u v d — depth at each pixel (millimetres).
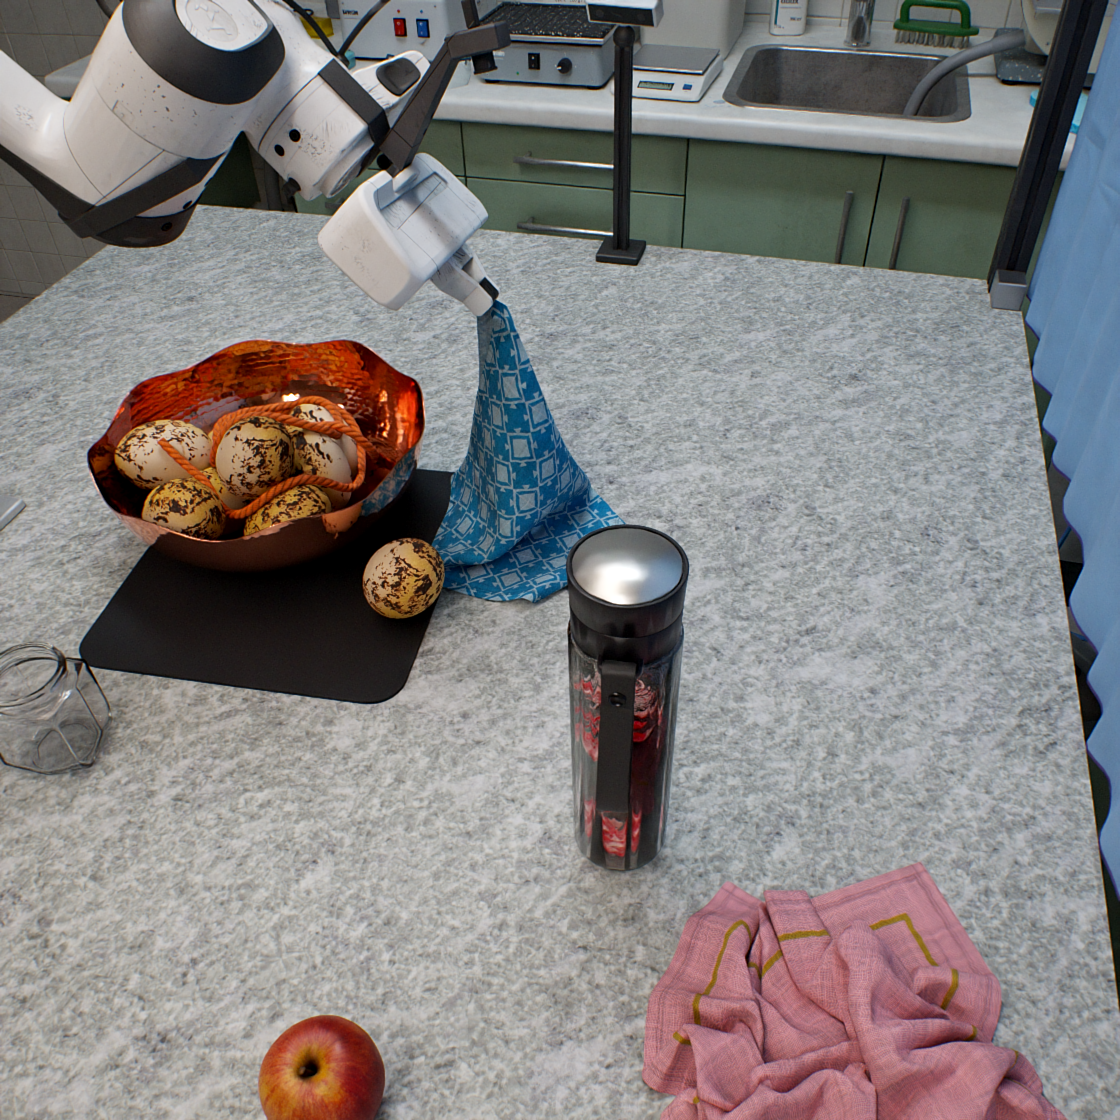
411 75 687
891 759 729
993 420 1049
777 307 1243
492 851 681
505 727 761
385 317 1249
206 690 795
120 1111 558
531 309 1254
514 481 827
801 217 1690
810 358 1150
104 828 701
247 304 1286
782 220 1703
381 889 661
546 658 812
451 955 626
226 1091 566
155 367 1174
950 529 919
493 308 746
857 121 1562
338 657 814
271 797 718
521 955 624
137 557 919
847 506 948
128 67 562
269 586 880
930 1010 568
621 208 1312
